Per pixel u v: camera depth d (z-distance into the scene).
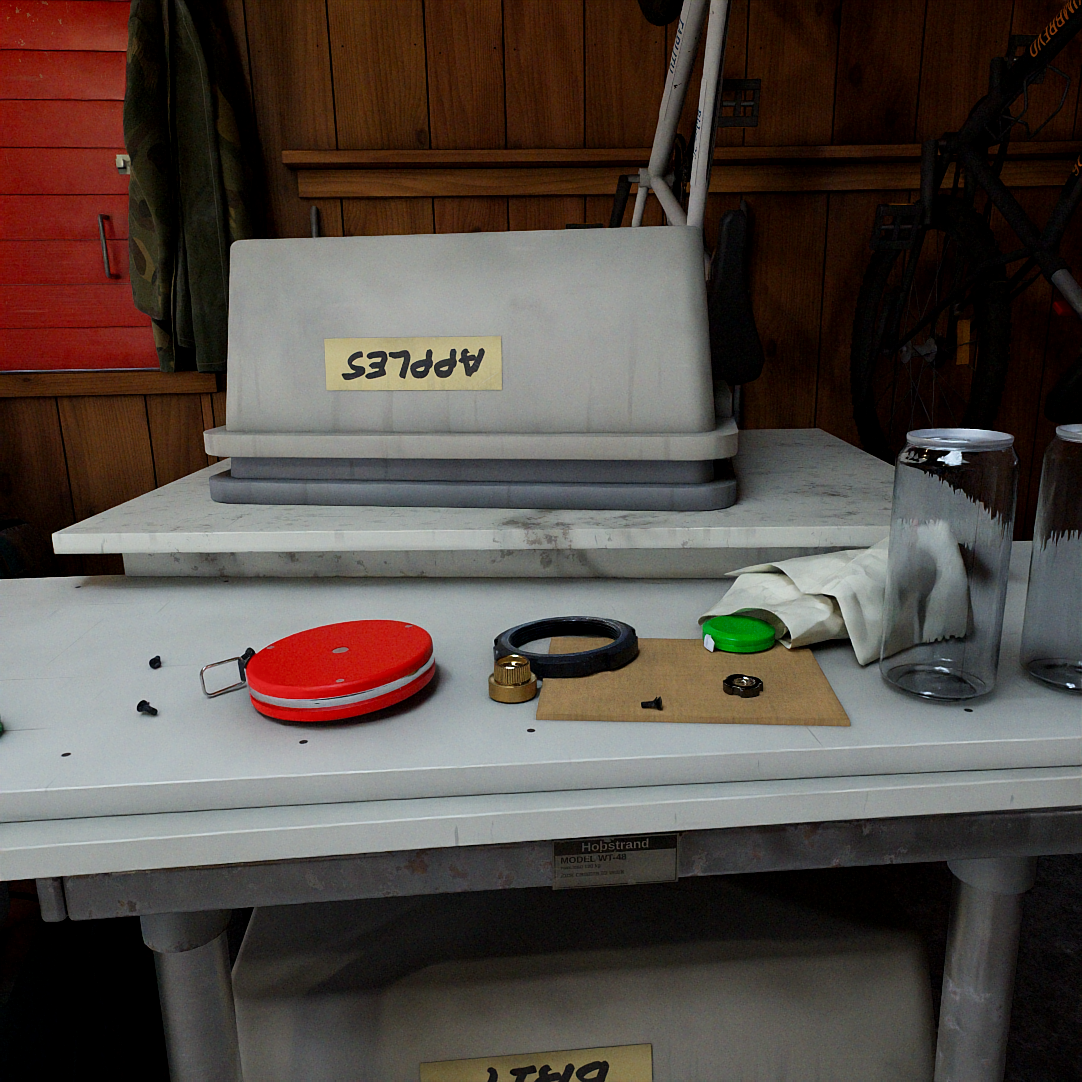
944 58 2.315
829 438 1.221
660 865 0.500
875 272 2.248
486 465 0.852
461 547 0.764
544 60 2.240
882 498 0.847
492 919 0.727
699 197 1.630
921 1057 0.696
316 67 2.204
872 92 2.321
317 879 0.486
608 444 0.807
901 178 2.360
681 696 0.548
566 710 0.532
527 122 2.272
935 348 2.055
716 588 0.767
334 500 0.863
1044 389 2.552
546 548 0.761
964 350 1.882
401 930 0.716
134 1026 1.341
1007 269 2.460
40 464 2.383
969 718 0.522
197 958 0.533
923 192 1.862
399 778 0.478
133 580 0.826
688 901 0.744
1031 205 2.423
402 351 0.843
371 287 0.839
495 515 0.811
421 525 0.779
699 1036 0.678
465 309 0.828
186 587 0.802
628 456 0.806
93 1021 1.105
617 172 2.300
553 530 0.757
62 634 0.691
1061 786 0.494
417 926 0.721
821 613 0.614
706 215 2.362
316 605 0.745
